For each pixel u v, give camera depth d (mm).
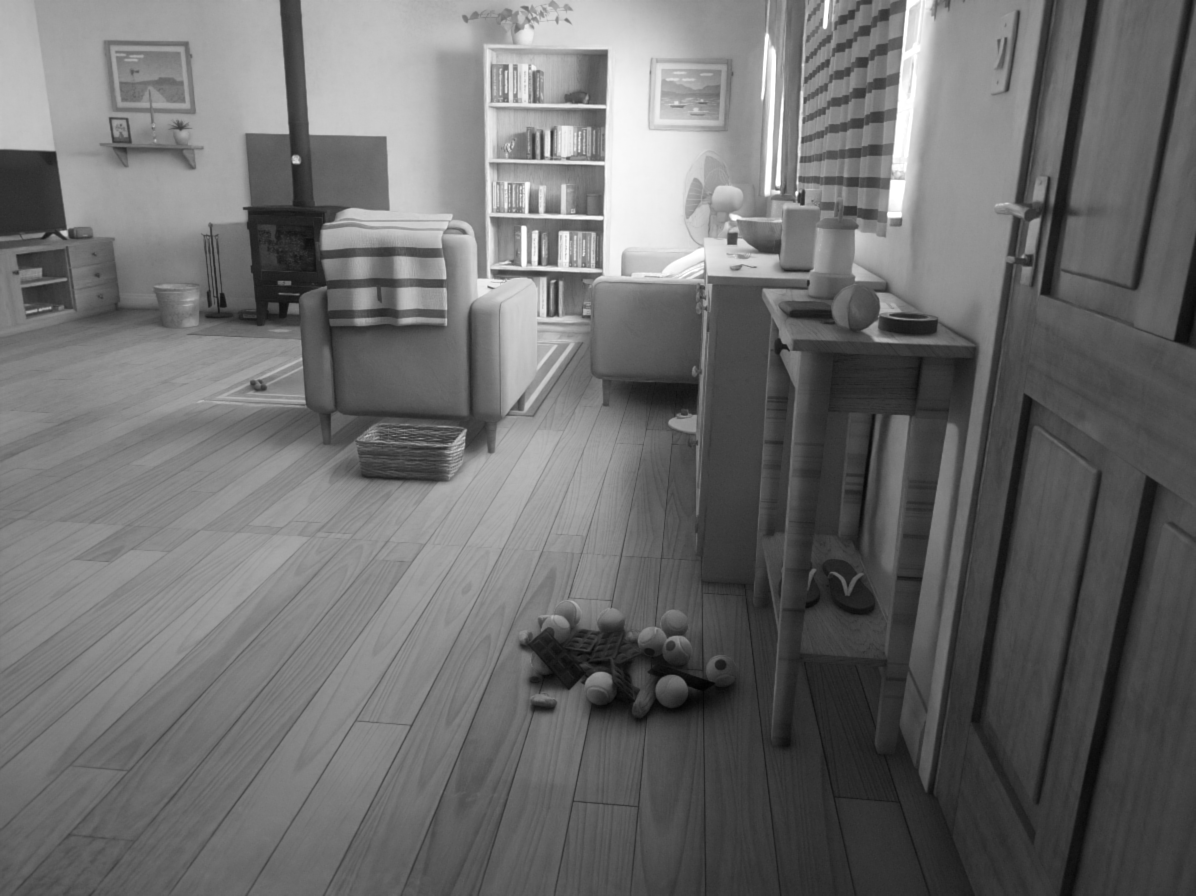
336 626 2207
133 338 5693
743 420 2362
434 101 6213
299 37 5875
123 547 2625
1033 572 1263
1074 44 1201
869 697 1963
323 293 3441
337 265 3353
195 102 6369
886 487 2164
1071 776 1099
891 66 1941
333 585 2422
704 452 2397
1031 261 1300
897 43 1917
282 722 1823
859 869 1474
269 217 5941
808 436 1596
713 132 6098
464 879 1432
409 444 3194
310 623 2218
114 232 6691
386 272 3347
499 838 1522
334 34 6152
